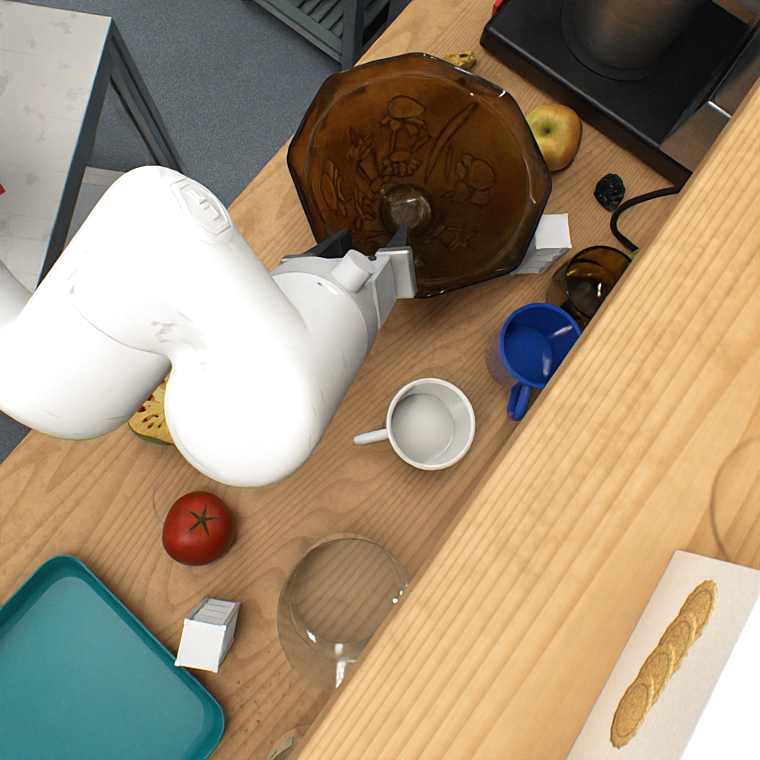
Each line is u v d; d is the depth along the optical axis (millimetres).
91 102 1010
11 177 968
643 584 302
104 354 363
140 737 724
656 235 346
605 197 885
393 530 789
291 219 875
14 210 957
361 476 802
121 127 1826
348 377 412
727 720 228
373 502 796
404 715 285
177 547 721
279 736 733
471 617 296
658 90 891
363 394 825
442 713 286
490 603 297
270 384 351
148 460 794
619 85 890
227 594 764
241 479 365
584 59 894
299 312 397
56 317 364
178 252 350
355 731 283
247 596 764
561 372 327
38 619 746
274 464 359
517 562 302
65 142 985
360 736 282
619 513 309
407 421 816
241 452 360
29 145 981
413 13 958
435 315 854
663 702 250
